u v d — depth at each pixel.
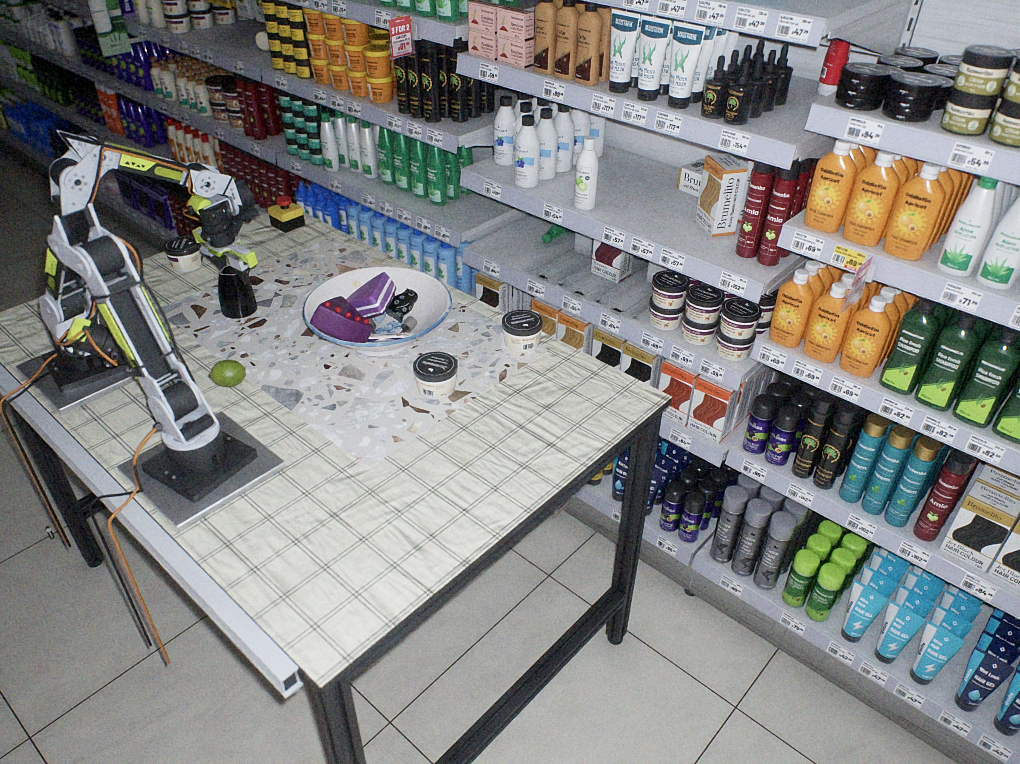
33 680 1.987
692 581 2.178
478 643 2.084
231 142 2.875
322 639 1.146
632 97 1.681
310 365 1.678
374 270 1.820
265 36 2.663
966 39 1.562
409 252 2.505
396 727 1.898
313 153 2.596
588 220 1.889
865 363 1.590
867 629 1.908
